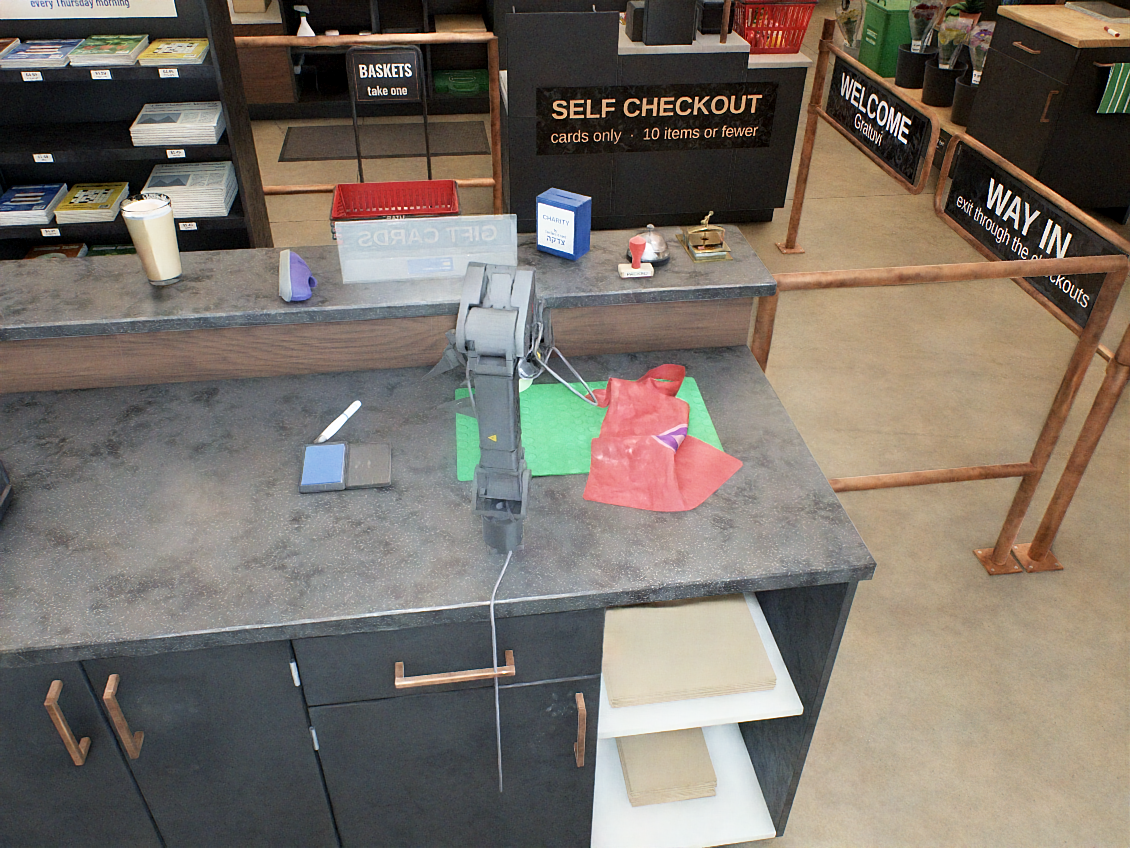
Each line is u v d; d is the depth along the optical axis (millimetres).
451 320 1698
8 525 1366
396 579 1290
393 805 1522
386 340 1702
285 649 1261
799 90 4094
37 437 1542
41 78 3046
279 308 1572
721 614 1742
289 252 1618
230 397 1647
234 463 1494
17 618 1220
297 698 1326
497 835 1626
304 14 5357
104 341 1618
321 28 5850
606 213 4309
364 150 5207
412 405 1636
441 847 1622
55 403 1623
